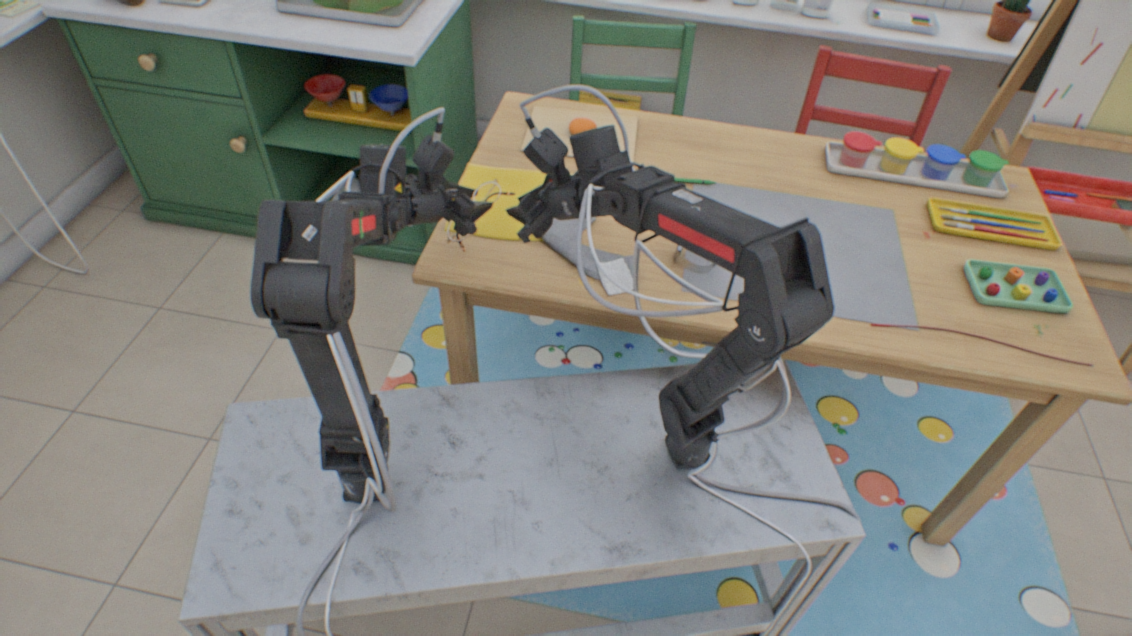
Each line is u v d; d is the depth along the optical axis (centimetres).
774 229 69.3
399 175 95.0
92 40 160.7
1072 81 140.0
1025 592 136.6
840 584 135.9
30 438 148.5
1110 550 143.9
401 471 97.0
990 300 110.5
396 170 95.1
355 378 68.2
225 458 96.9
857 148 132.0
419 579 86.7
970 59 190.0
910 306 110.3
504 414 104.6
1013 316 110.2
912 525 145.5
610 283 109.9
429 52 159.3
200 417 154.6
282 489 94.1
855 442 159.3
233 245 194.1
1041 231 124.6
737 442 103.3
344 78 194.0
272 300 66.3
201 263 188.5
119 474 143.9
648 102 217.1
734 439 103.7
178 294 180.1
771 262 66.9
